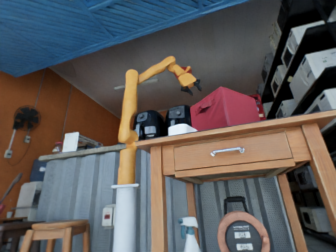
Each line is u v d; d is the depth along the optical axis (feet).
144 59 13.560
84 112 16.464
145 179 4.802
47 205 5.160
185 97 18.867
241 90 18.285
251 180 4.139
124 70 14.533
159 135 5.248
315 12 6.541
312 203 10.928
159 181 2.291
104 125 19.064
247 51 13.447
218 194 4.196
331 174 1.806
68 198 5.065
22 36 6.572
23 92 11.429
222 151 2.108
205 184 4.255
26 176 10.807
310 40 5.931
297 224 3.206
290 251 3.432
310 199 11.110
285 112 8.494
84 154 5.340
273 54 9.101
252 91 18.580
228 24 11.263
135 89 4.009
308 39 5.887
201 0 5.932
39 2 5.444
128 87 3.979
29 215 9.501
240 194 3.991
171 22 6.679
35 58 7.826
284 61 7.844
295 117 1.969
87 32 6.755
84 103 16.653
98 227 4.671
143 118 5.382
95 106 18.123
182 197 4.401
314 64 5.725
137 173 4.836
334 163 6.254
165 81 16.175
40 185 10.298
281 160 2.014
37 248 4.198
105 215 4.431
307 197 11.490
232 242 2.566
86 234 4.016
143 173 4.876
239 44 12.784
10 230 3.887
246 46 12.995
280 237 3.641
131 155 3.488
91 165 5.253
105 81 15.665
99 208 4.848
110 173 5.002
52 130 12.994
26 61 7.990
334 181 1.780
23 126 10.514
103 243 4.382
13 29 6.281
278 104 9.971
